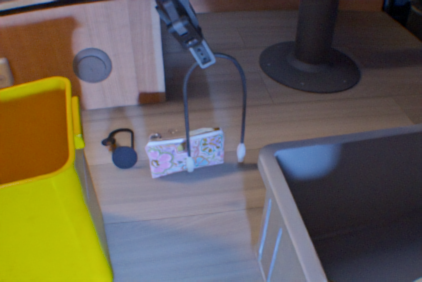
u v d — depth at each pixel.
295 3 1.366
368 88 0.959
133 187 0.688
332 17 0.900
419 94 0.947
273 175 0.413
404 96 0.936
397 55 1.123
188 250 0.586
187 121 0.552
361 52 1.123
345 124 0.837
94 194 0.563
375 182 0.531
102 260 0.480
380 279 0.530
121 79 0.837
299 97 0.918
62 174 0.346
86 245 0.434
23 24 0.703
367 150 0.477
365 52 1.125
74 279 0.473
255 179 0.706
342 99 0.915
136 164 0.735
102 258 0.479
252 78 0.983
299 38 0.965
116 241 0.596
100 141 0.787
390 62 1.082
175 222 0.629
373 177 0.521
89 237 0.432
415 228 0.602
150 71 0.836
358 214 0.581
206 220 0.633
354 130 0.821
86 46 0.767
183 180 0.703
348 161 0.483
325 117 0.856
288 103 0.897
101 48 0.777
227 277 0.549
